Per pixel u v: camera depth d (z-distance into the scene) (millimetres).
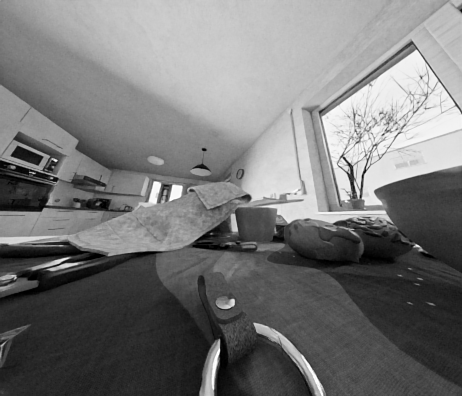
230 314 50
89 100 1308
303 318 61
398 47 702
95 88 1181
